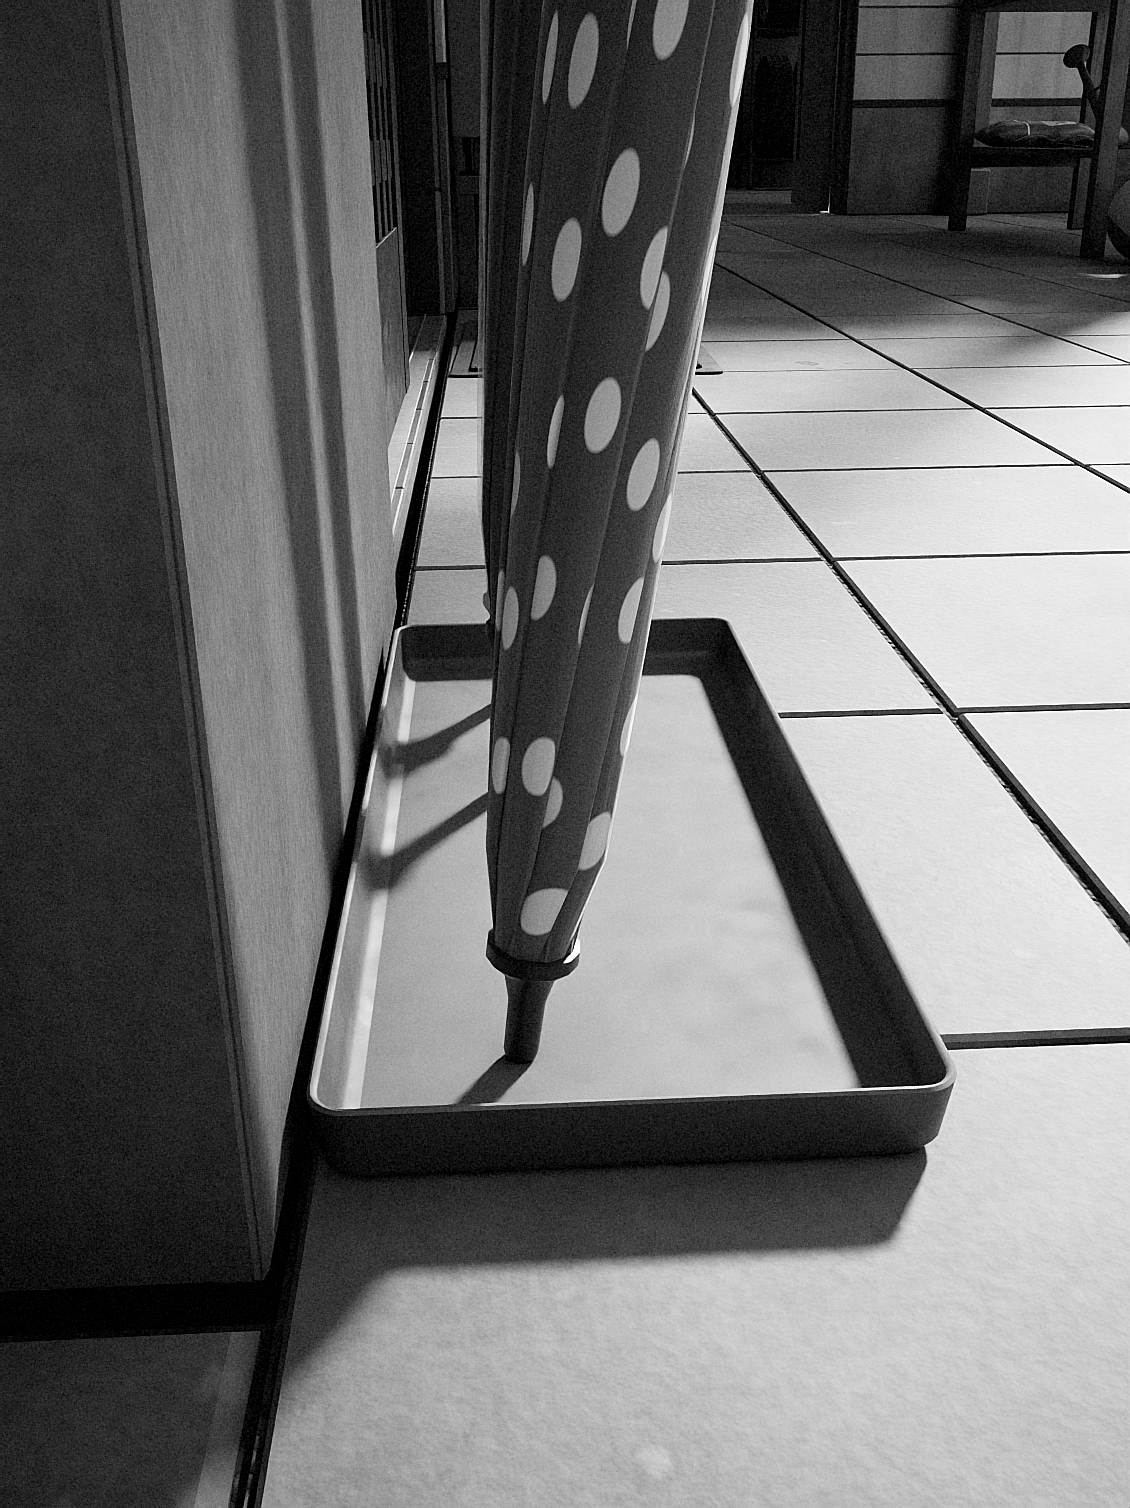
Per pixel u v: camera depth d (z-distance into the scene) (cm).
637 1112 41.3
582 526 37.8
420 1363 36.0
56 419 29.0
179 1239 37.3
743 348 207.4
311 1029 47.6
